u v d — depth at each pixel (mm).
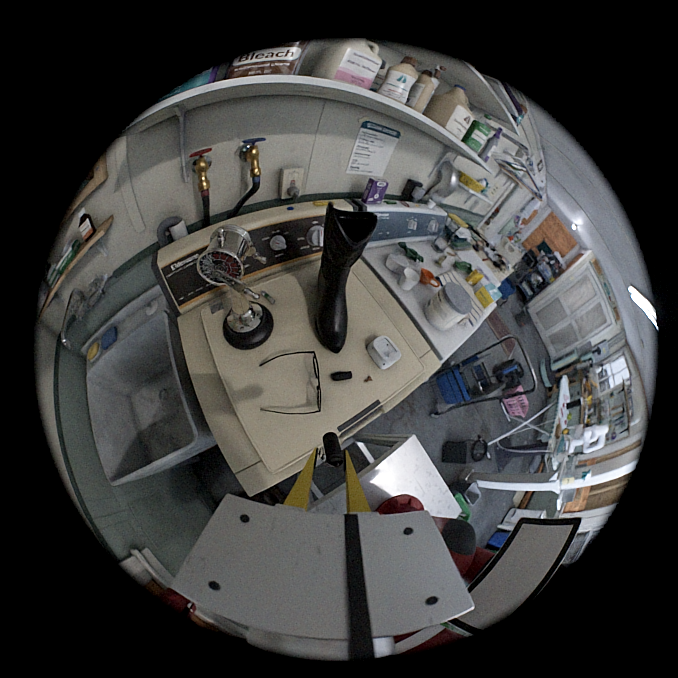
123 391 487
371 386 494
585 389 1363
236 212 436
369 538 74
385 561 56
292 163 409
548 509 803
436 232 920
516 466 1523
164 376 652
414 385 549
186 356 412
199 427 407
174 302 405
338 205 545
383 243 768
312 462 180
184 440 585
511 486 805
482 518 1182
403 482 522
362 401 472
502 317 2513
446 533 210
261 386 425
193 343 431
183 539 349
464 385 1230
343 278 426
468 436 1530
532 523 123
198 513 621
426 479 540
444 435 1479
